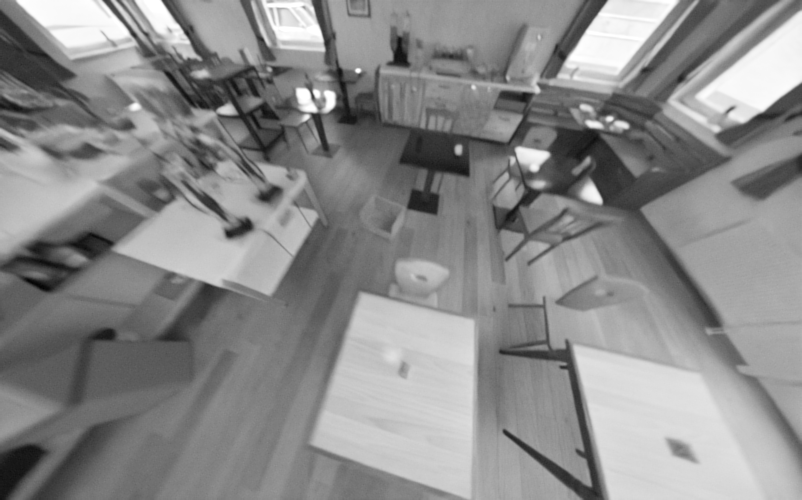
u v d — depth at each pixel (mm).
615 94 2560
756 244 1398
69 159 1079
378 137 3233
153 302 1473
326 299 1659
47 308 870
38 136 1042
